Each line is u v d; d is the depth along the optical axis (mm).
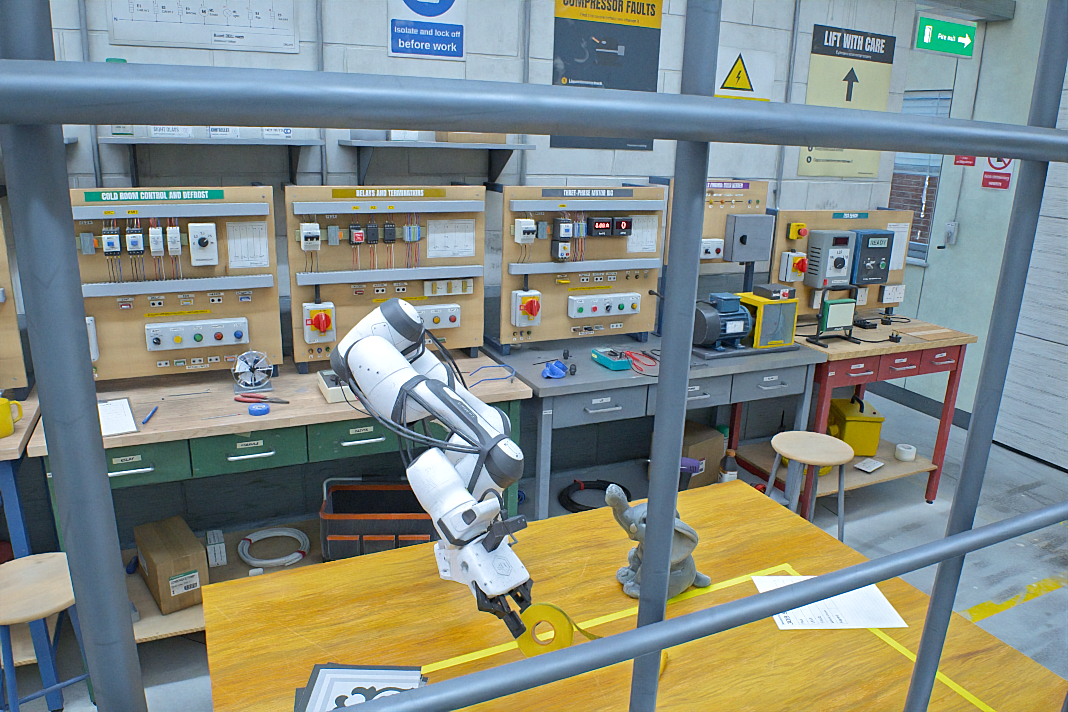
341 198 2523
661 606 78
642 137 59
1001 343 92
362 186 2542
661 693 1421
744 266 3675
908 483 4057
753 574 1832
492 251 3097
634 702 82
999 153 77
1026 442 4430
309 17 2566
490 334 3148
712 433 3449
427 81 51
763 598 81
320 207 2464
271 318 2534
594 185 3210
